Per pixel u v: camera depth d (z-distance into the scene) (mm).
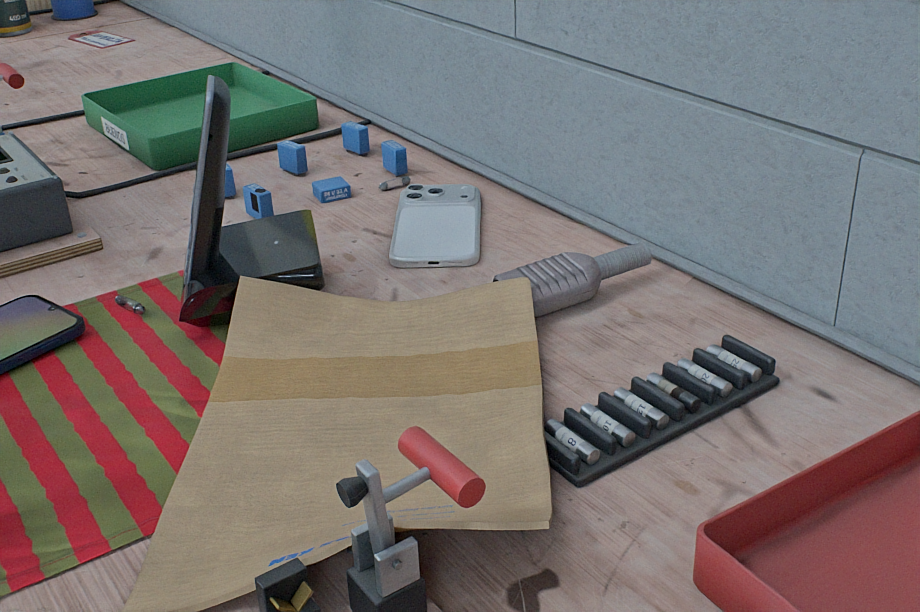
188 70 1339
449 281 791
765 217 722
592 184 867
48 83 1309
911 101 603
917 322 645
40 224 846
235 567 507
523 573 512
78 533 547
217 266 734
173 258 844
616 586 502
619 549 525
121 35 1518
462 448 593
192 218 711
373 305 730
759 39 680
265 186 976
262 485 574
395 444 604
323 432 615
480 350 682
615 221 857
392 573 448
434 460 453
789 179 694
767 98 689
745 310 736
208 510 556
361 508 550
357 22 1111
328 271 814
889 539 519
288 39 1263
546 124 894
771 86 683
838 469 535
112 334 734
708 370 653
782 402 634
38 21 1617
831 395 639
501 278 740
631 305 748
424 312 722
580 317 735
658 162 793
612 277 788
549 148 900
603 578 507
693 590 498
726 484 567
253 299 705
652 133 789
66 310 744
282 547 517
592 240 847
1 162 875
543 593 500
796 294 719
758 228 730
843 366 667
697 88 738
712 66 720
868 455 547
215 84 693
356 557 462
